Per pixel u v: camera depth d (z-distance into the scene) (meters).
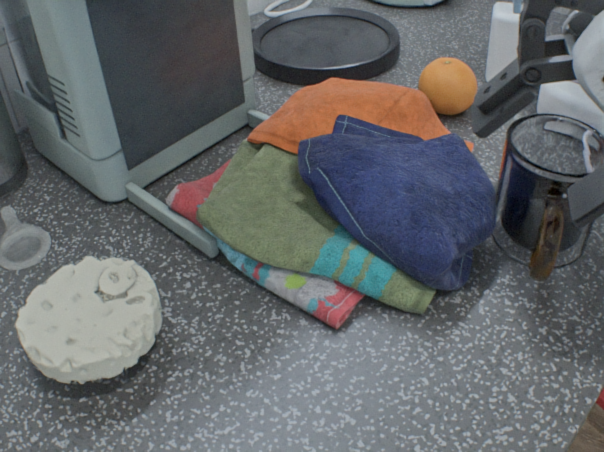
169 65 0.492
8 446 0.343
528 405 0.347
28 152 0.599
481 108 0.307
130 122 0.486
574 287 0.415
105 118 0.467
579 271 0.427
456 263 0.426
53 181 0.556
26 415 0.361
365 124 0.500
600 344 0.375
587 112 0.521
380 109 0.516
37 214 0.519
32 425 0.356
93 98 0.451
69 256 0.475
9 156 0.530
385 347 0.390
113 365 0.345
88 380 0.347
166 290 0.441
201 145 0.563
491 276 0.430
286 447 0.340
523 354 0.376
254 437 0.346
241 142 0.582
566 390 0.351
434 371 0.373
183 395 0.371
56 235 0.495
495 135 0.567
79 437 0.349
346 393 0.365
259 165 0.492
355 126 0.496
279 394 0.368
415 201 0.403
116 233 0.493
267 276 0.425
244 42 0.548
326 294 0.407
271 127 0.514
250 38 0.552
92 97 0.450
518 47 0.289
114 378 0.383
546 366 0.367
